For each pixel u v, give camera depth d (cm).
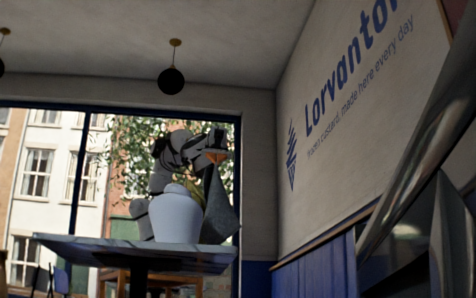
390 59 175.4
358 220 174.5
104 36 326.6
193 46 341.9
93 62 359.8
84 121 372.2
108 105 380.2
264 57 355.8
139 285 137.7
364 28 204.0
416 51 153.4
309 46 299.8
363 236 34.5
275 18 309.3
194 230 128.5
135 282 137.9
